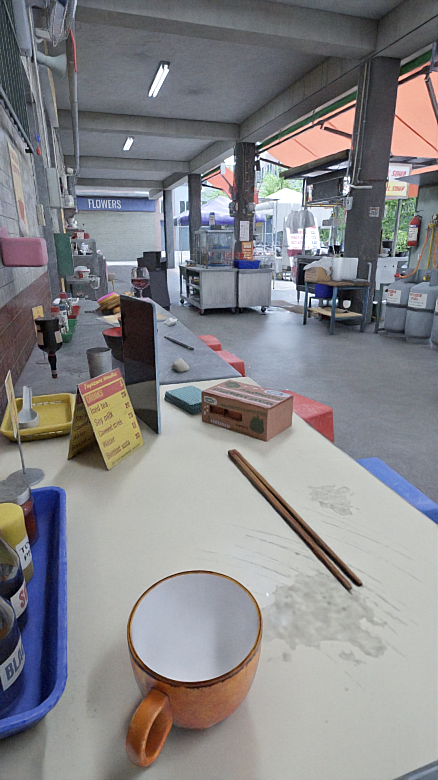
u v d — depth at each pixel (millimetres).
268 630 404
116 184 16233
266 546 515
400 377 3513
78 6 3813
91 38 5005
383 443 2367
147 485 645
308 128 6849
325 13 4423
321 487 638
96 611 425
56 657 337
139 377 845
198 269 6301
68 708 337
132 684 355
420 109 5457
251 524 555
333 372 3651
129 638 313
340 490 631
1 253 1232
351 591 449
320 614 421
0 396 1048
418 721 327
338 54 4801
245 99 7160
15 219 1604
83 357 1360
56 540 490
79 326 1858
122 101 7250
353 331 5310
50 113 5382
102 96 6999
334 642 392
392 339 4873
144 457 728
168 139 9947
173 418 889
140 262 8944
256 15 4242
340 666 370
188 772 296
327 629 405
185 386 1085
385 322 5047
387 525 553
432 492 1904
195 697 283
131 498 612
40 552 503
